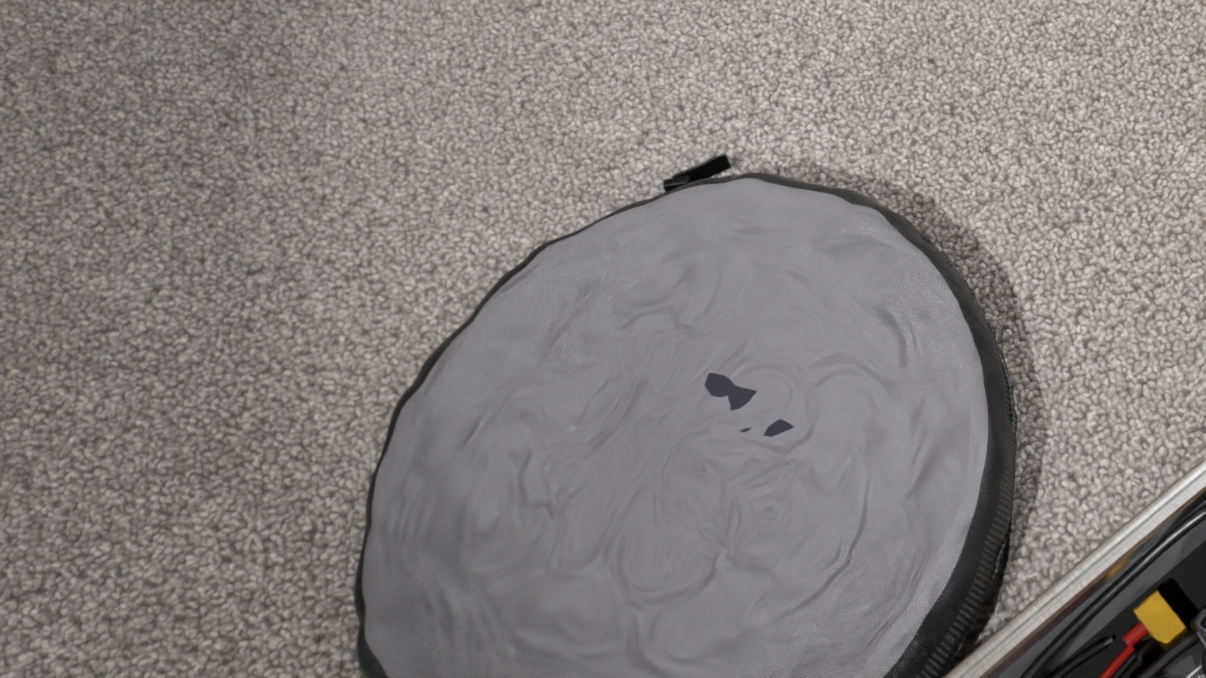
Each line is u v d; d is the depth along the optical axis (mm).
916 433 527
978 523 502
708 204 583
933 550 499
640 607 518
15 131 687
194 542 574
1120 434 546
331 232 639
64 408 611
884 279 555
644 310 570
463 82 673
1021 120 625
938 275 549
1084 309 575
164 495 586
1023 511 536
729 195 583
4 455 604
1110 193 600
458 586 524
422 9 698
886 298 554
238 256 639
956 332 536
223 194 656
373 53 688
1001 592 522
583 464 552
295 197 651
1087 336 568
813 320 559
